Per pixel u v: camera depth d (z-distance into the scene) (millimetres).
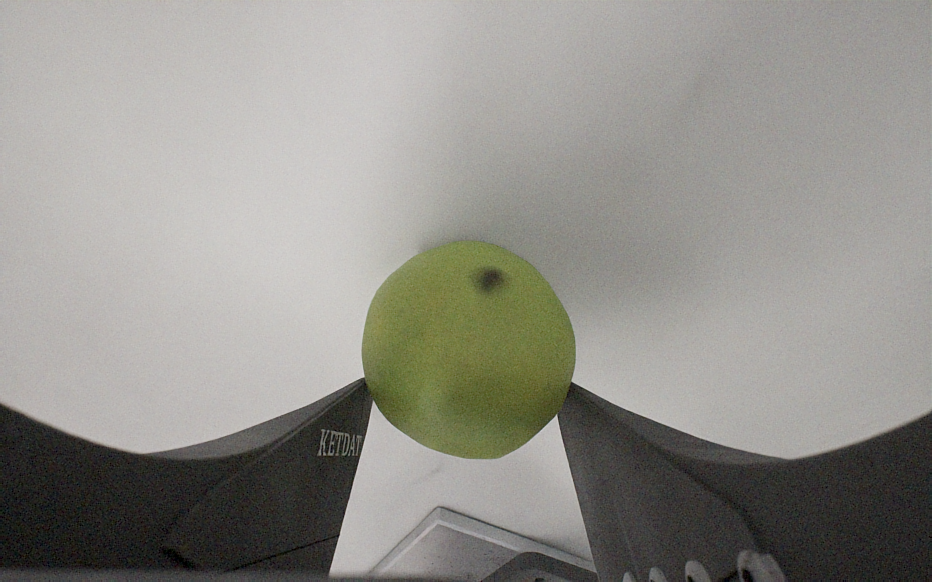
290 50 116
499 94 121
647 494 77
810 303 156
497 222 143
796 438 198
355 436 125
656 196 136
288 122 127
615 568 94
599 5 108
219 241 151
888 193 132
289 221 145
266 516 73
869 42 111
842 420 190
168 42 116
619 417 94
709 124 123
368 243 149
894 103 118
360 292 161
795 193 133
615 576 94
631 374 179
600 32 111
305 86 121
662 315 161
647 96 120
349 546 271
